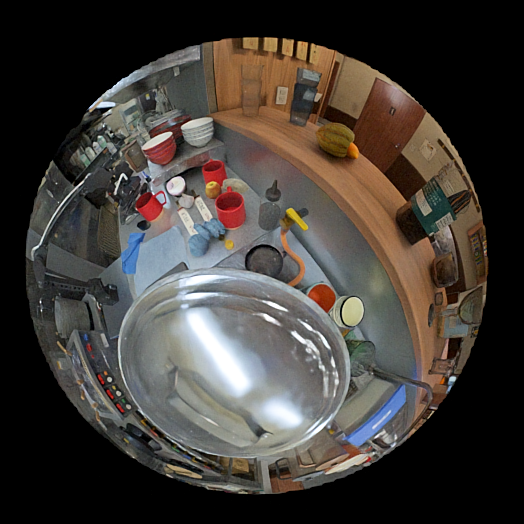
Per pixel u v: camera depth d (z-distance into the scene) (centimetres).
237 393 9.5
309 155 23.2
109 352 50.4
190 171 53.3
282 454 19.2
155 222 45.3
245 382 9.9
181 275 14.0
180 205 44.5
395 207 21.4
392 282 18.8
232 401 9.1
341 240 29.5
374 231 18.6
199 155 40.2
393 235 18.8
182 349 10.6
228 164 54.4
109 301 45.1
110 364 43.9
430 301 15.4
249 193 49.5
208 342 11.0
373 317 30.2
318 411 9.1
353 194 20.6
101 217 96.9
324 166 22.3
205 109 31.9
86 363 22.9
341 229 27.6
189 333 11.2
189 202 44.1
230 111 33.2
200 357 10.4
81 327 43.9
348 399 27.8
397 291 18.1
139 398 8.3
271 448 7.1
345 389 10.7
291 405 9.2
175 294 12.9
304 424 8.4
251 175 45.7
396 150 77.7
